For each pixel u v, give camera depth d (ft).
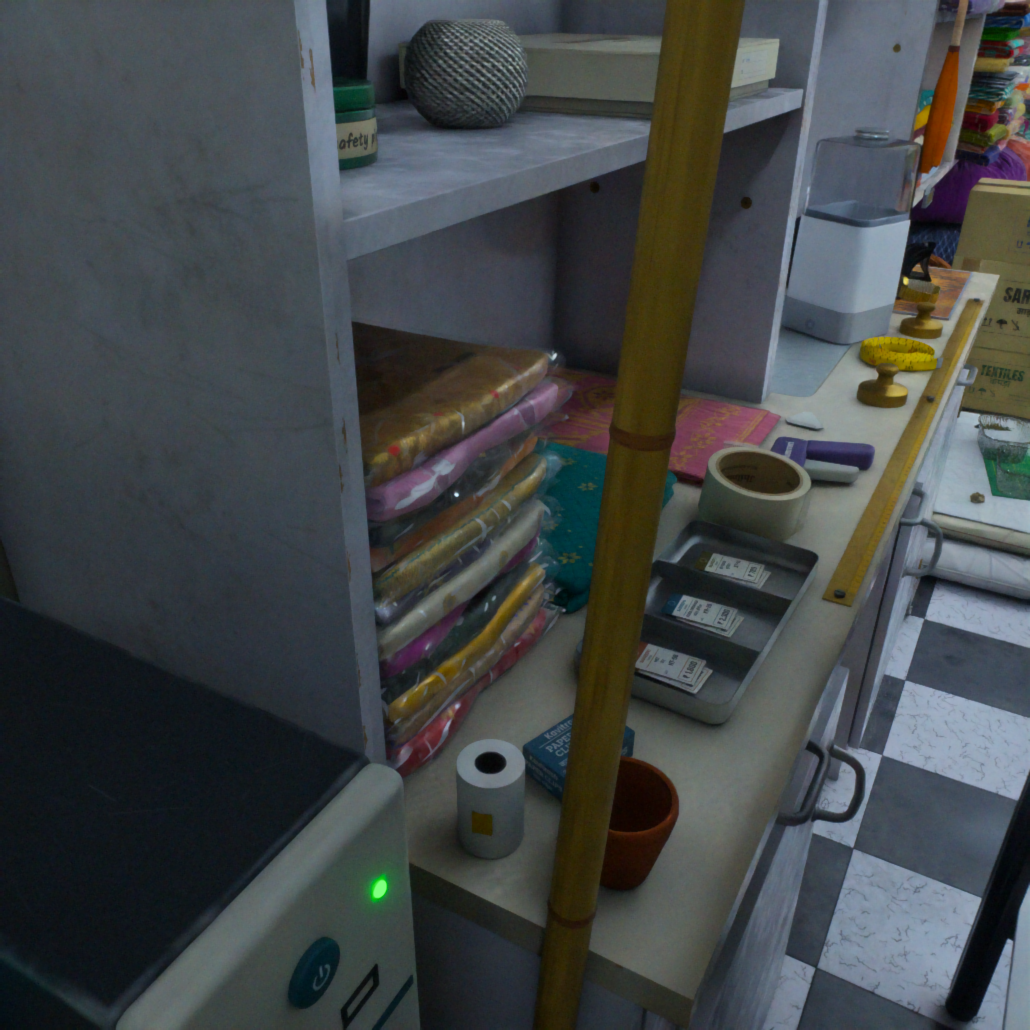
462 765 1.766
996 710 6.051
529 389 2.019
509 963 1.778
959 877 4.899
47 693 0.974
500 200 1.678
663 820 1.747
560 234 3.960
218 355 1.460
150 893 0.758
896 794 5.407
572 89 2.491
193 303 1.438
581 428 3.533
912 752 5.708
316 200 1.248
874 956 4.492
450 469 1.787
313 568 1.566
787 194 3.444
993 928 3.944
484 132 2.178
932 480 5.254
